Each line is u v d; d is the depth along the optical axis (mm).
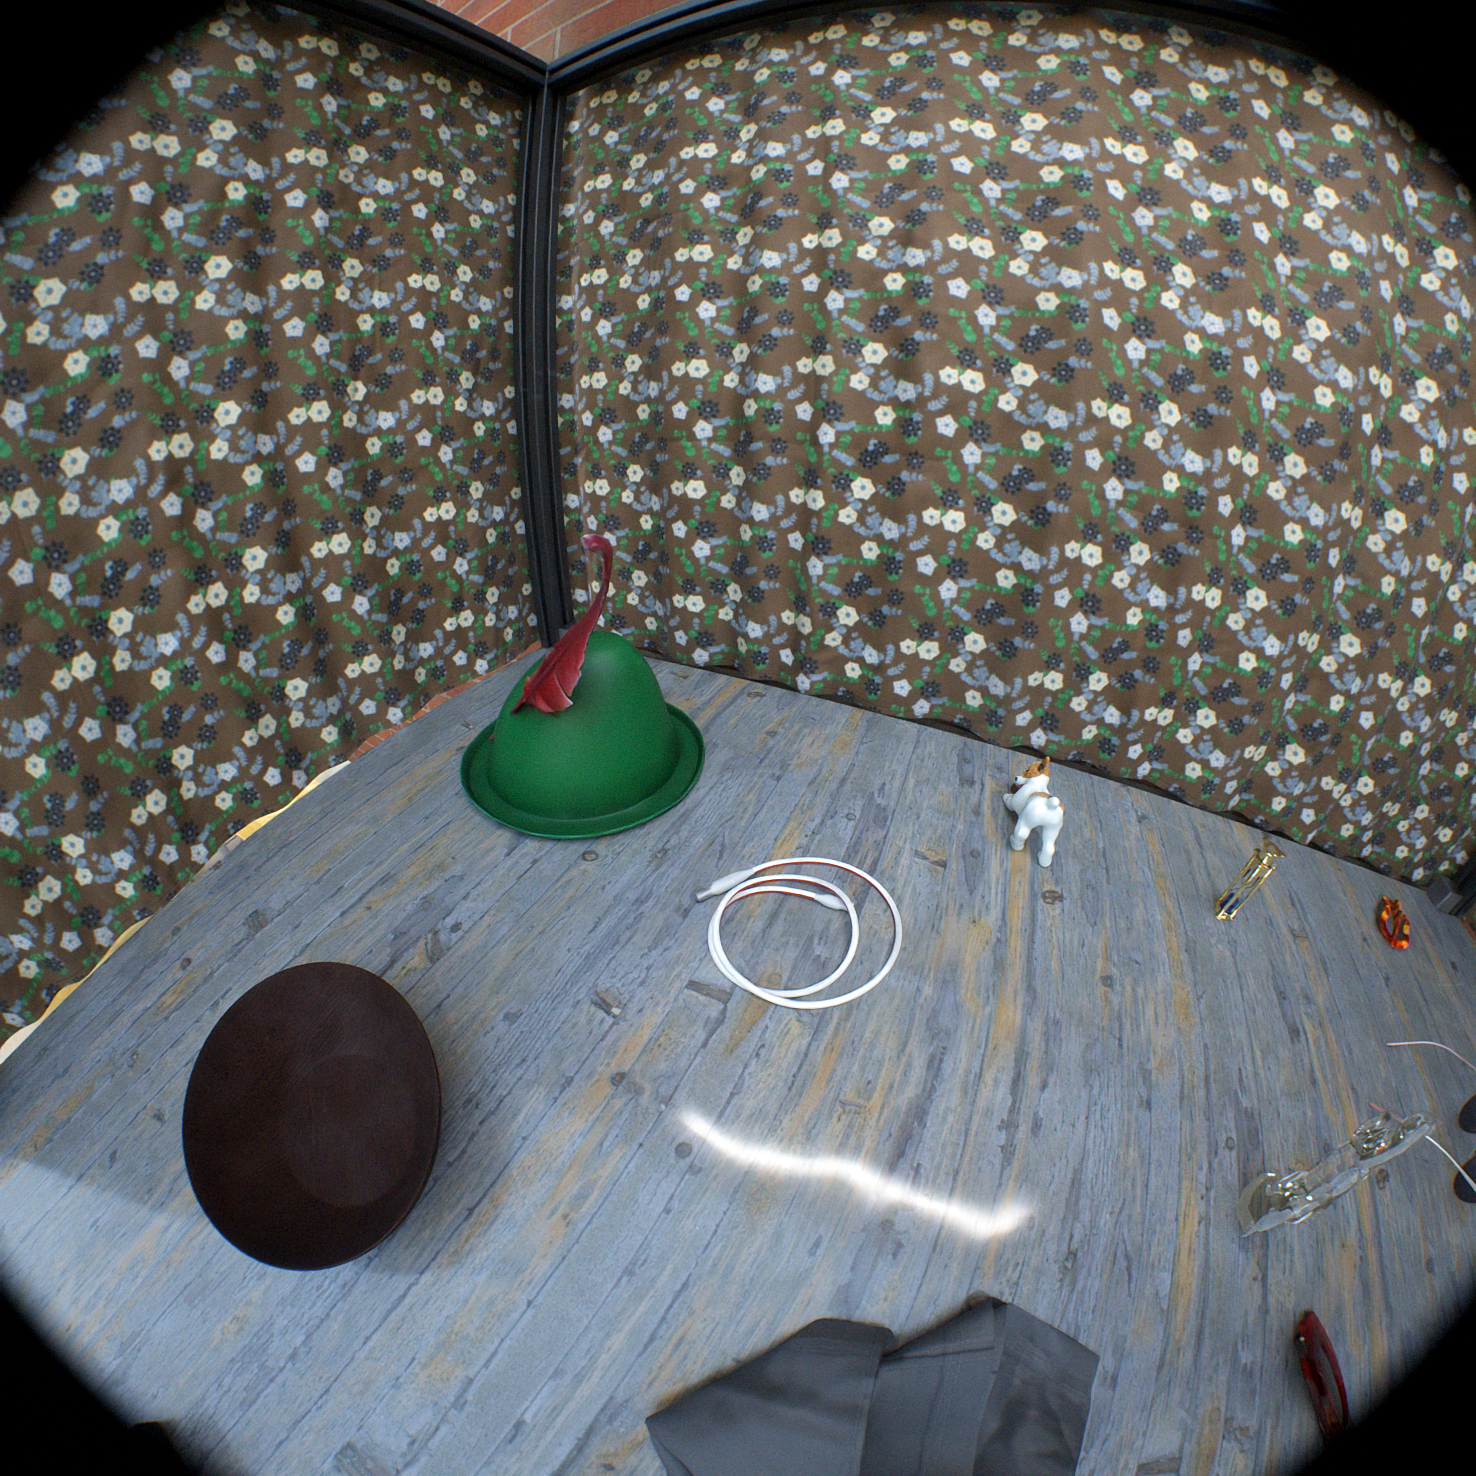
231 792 332
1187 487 302
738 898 340
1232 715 365
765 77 197
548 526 582
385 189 208
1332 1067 157
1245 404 225
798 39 157
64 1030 119
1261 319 171
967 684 519
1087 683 442
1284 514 252
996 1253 142
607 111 255
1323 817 334
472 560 540
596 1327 117
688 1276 145
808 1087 232
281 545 318
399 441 396
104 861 195
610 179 321
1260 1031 206
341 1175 148
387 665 479
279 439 278
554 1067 233
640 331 440
